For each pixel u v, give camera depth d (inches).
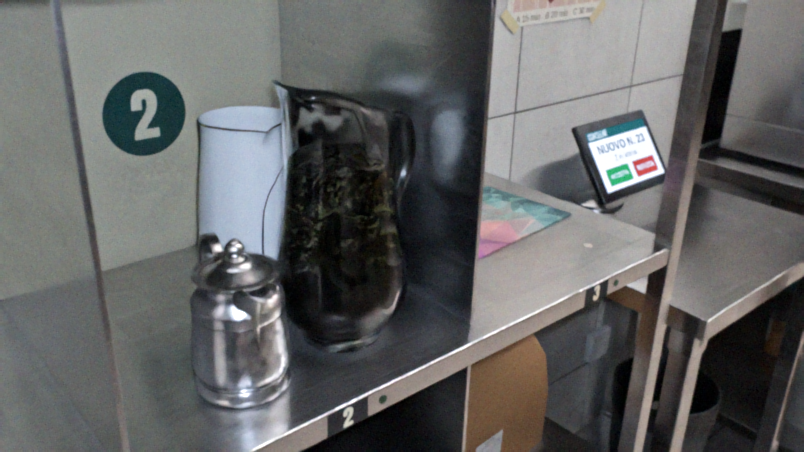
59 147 21.19
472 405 45.55
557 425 55.06
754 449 69.51
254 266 28.01
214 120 35.74
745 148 73.98
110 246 38.58
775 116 70.99
